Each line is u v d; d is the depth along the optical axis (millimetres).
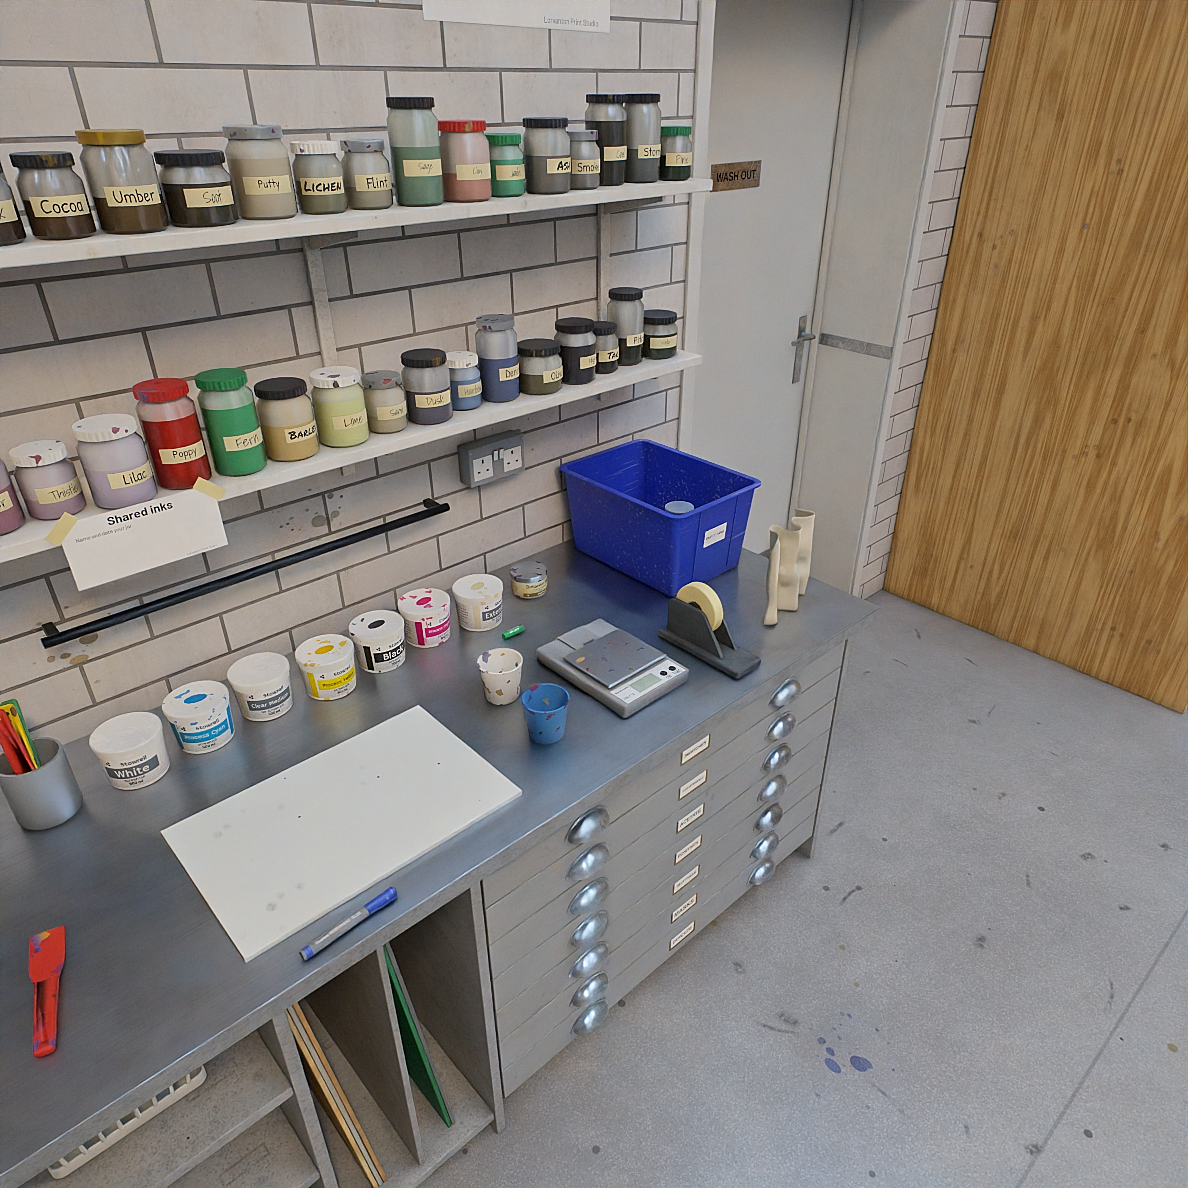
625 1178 1637
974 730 2759
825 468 3208
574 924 1604
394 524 1705
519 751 1465
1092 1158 1670
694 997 1957
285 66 1322
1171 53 2270
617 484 2137
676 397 2219
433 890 1214
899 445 3153
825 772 2148
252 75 1297
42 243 1054
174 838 1286
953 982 1990
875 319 2855
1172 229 2397
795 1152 1676
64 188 1052
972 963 2033
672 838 1737
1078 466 2794
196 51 1239
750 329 2806
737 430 2965
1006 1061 1832
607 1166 1655
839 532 3263
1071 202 2551
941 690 2940
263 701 1511
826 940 2086
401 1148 1617
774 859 2142
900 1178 1638
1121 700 2893
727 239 2573
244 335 1430
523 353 1643
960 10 2395
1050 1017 1917
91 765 1438
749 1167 1653
